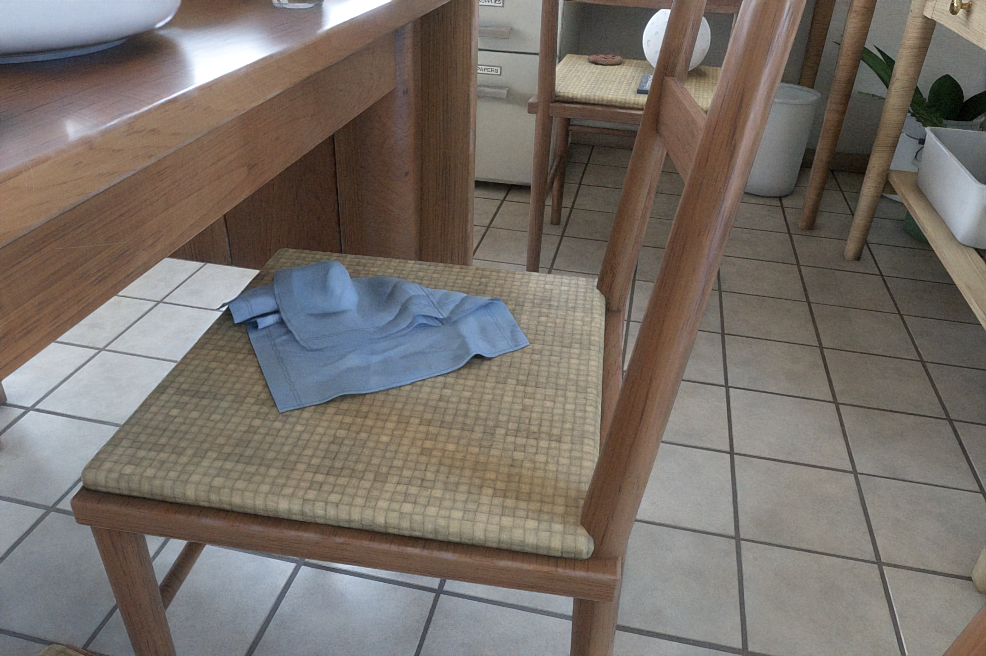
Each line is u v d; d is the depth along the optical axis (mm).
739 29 371
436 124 1008
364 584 1058
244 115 561
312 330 745
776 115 2243
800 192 2418
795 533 1164
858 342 1649
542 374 707
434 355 724
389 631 994
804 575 1094
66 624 985
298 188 1101
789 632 1011
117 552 607
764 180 2349
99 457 591
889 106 1794
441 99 990
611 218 2187
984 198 1446
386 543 553
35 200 294
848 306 1787
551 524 546
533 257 1754
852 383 1515
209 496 567
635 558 1113
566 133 2000
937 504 1227
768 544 1145
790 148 2291
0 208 278
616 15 2540
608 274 833
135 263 462
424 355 724
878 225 2211
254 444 610
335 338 737
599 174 2496
